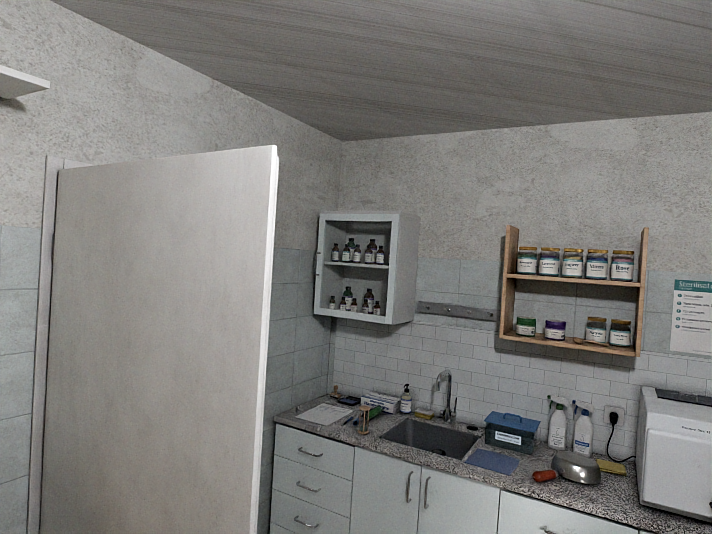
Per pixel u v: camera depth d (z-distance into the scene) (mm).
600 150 2255
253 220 984
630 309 2176
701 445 1588
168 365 1130
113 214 1284
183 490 1087
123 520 1220
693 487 1596
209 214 1062
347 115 2446
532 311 2397
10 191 1382
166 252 1147
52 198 1475
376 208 2870
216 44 1692
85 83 1556
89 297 1342
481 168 2548
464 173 2596
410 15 1409
